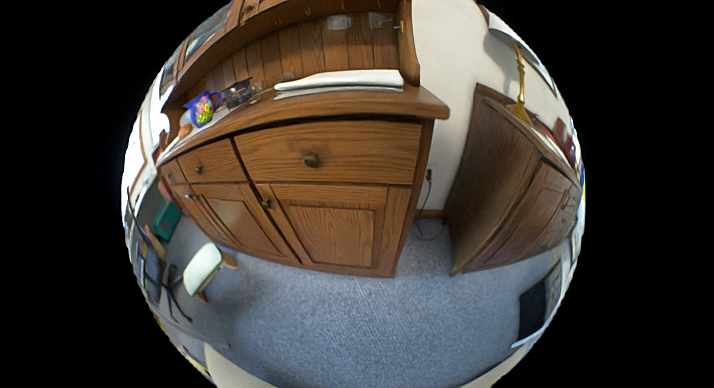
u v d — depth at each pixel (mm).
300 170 388
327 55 489
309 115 262
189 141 303
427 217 1115
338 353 577
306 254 726
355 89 284
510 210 367
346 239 585
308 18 328
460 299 700
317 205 486
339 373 484
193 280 594
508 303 554
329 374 477
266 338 602
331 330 673
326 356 562
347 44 453
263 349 543
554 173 195
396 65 493
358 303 776
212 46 181
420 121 280
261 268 921
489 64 358
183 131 359
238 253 990
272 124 327
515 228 409
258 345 556
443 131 690
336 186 413
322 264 787
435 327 621
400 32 330
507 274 703
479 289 707
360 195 423
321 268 867
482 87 446
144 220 692
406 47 308
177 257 880
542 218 336
